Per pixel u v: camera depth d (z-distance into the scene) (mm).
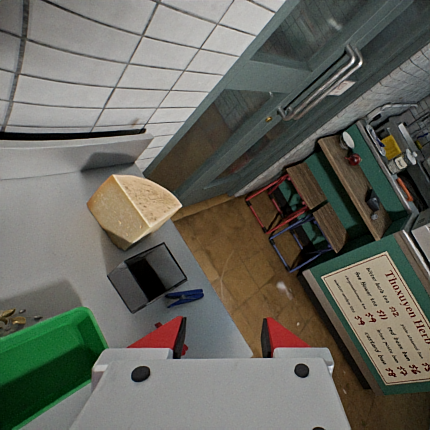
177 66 489
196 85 569
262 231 2140
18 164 460
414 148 2932
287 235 2329
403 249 1703
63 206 515
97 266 515
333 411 108
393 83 1518
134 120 563
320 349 151
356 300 1963
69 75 400
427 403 2818
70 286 477
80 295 481
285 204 2385
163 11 383
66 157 496
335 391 116
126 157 607
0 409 400
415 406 2651
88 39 369
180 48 456
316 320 2173
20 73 376
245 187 2010
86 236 521
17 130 449
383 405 2333
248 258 1939
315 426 101
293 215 2194
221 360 122
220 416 99
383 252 1763
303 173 2011
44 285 457
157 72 476
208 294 645
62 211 511
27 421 372
